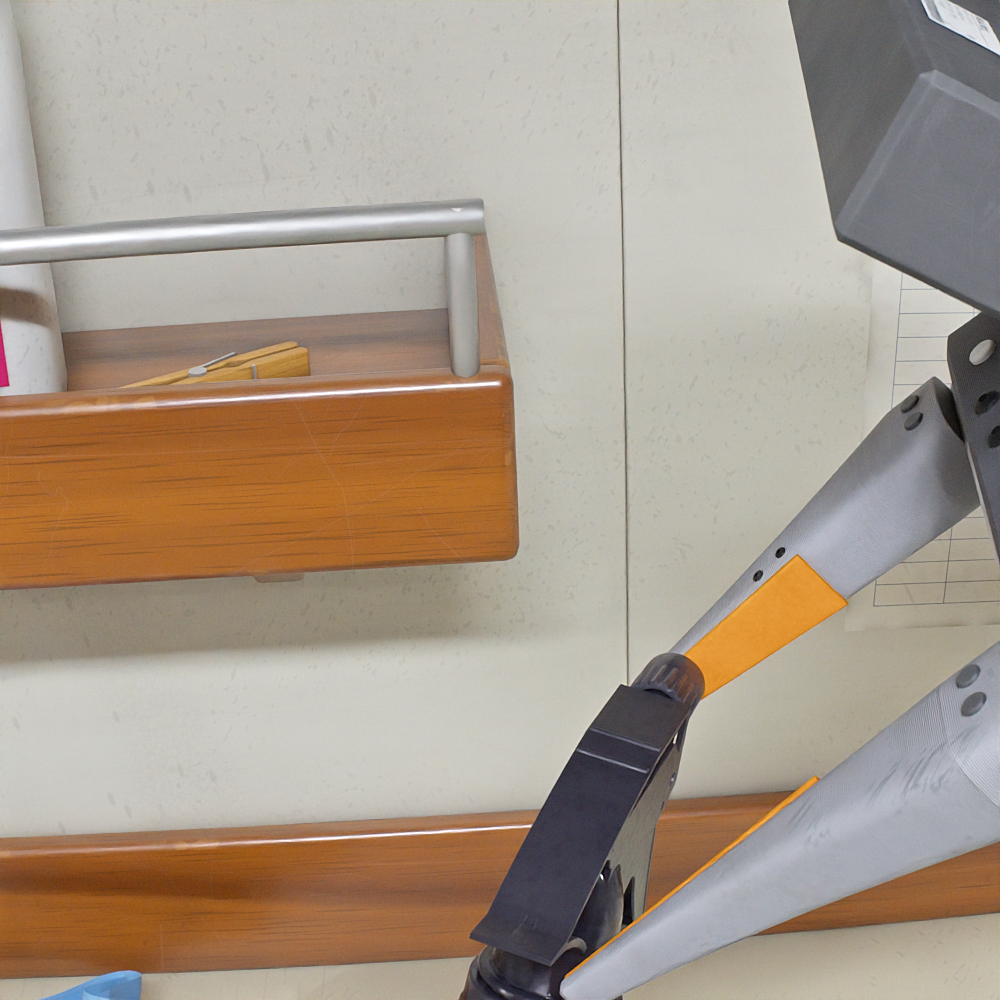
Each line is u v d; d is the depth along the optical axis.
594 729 0.371
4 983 0.828
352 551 0.577
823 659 0.793
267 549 0.576
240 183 0.695
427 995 0.815
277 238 0.536
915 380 0.740
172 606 0.768
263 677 0.784
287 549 0.576
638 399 0.739
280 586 0.766
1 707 0.784
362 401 0.557
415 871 0.812
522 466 0.749
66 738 0.792
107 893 0.810
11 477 0.561
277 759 0.801
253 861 0.806
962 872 0.828
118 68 0.674
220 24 0.669
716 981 0.814
